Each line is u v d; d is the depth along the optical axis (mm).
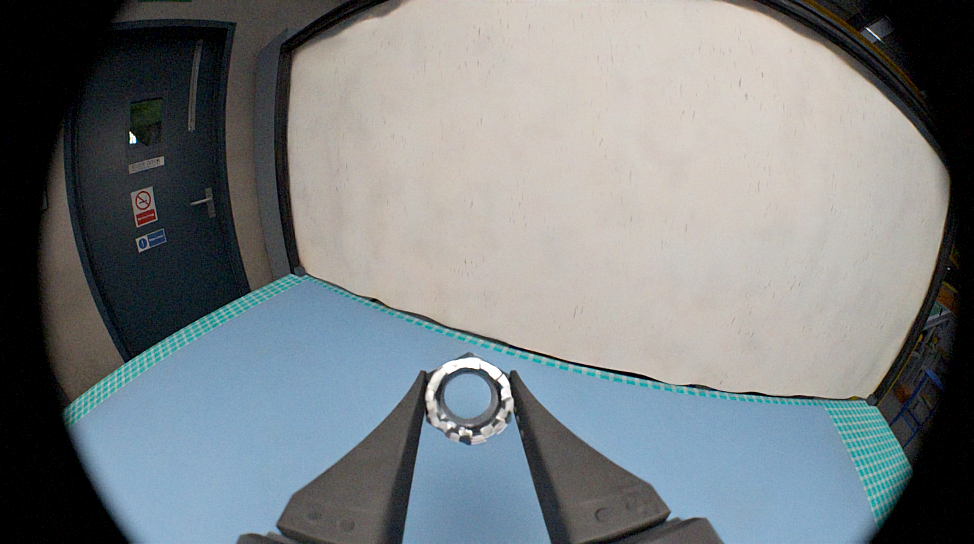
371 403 348
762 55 181
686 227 335
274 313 504
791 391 317
